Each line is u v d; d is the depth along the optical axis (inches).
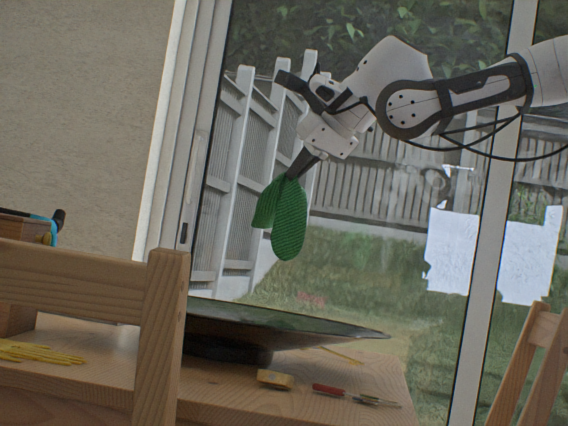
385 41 85.18
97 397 50.86
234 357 69.33
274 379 59.20
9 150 121.29
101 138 119.99
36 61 121.41
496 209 119.31
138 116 119.59
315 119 85.73
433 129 84.46
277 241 87.59
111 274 41.61
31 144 121.00
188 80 123.98
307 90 89.34
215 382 58.41
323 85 85.70
